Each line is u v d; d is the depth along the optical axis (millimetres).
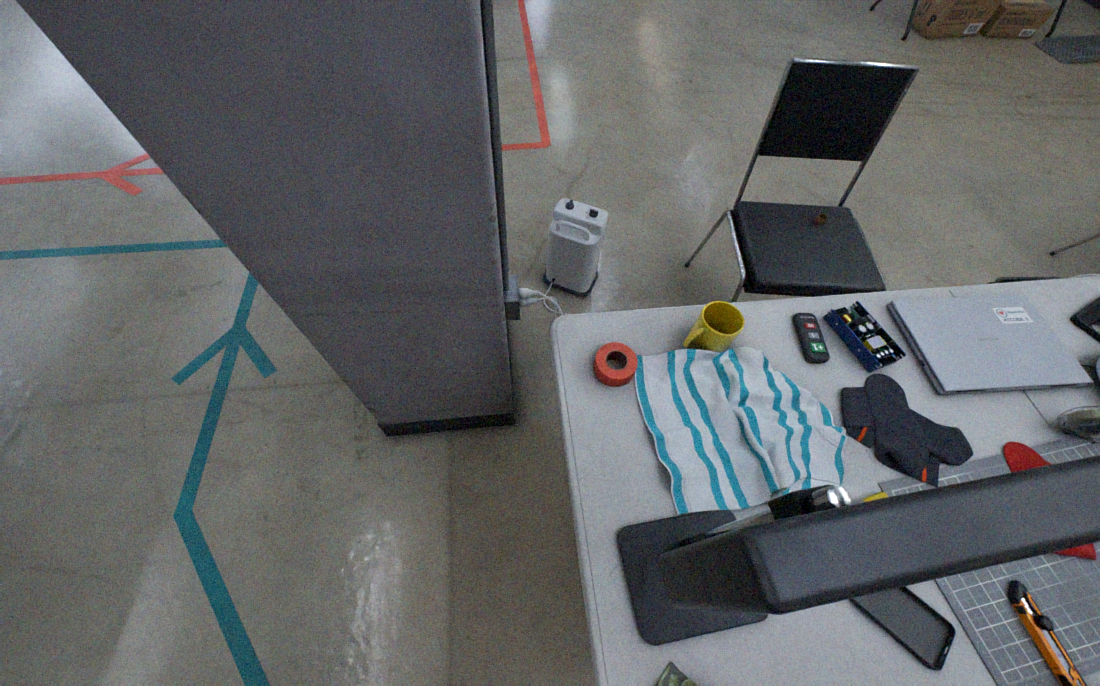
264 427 1513
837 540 236
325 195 638
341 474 1439
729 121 2550
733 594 256
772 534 237
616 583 652
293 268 761
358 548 1327
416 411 1366
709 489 722
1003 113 2686
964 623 637
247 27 450
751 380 811
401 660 1188
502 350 1092
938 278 1968
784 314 920
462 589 1279
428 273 811
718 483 726
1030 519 245
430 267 797
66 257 1873
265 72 488
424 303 889
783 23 3218
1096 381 859
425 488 1424
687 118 2552
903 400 821
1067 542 241
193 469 1432
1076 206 2255
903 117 2628
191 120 525
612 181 2241
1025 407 825
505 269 1151
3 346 1643
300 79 499
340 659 1185
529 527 1373
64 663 1162
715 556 272
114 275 1831
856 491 733
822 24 3229
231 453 1463
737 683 594
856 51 3033
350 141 570
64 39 442
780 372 830
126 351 1648
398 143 580
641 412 795
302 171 600
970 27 3144
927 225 2145
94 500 1374
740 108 2623
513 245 1990
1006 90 2827
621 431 775
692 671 599
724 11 3289
